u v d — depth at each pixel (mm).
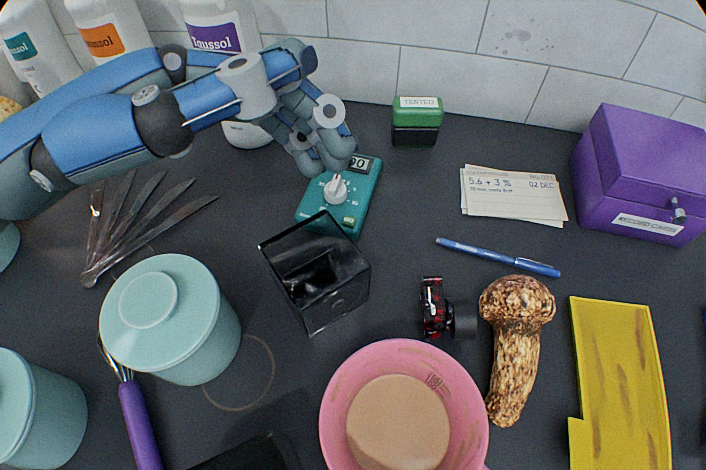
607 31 389
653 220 386
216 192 467
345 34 470
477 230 430
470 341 360
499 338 324
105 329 279
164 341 273
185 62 218
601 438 305
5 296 388
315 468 302
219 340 311
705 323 357
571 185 467
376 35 463
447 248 417
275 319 375
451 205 450
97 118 187
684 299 376
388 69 502
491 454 304
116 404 328
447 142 510
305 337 364
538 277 396
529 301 308
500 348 320
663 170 351
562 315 372
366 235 428
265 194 464
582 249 414
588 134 437
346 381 298
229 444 312
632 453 295
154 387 338
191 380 321
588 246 416
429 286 345
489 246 418
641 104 454
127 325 278
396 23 444
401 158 494
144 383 340
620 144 371
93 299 387
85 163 195
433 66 484
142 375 344
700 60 374
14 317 374
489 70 471
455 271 401
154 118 189
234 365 350
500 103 510
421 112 450
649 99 444
